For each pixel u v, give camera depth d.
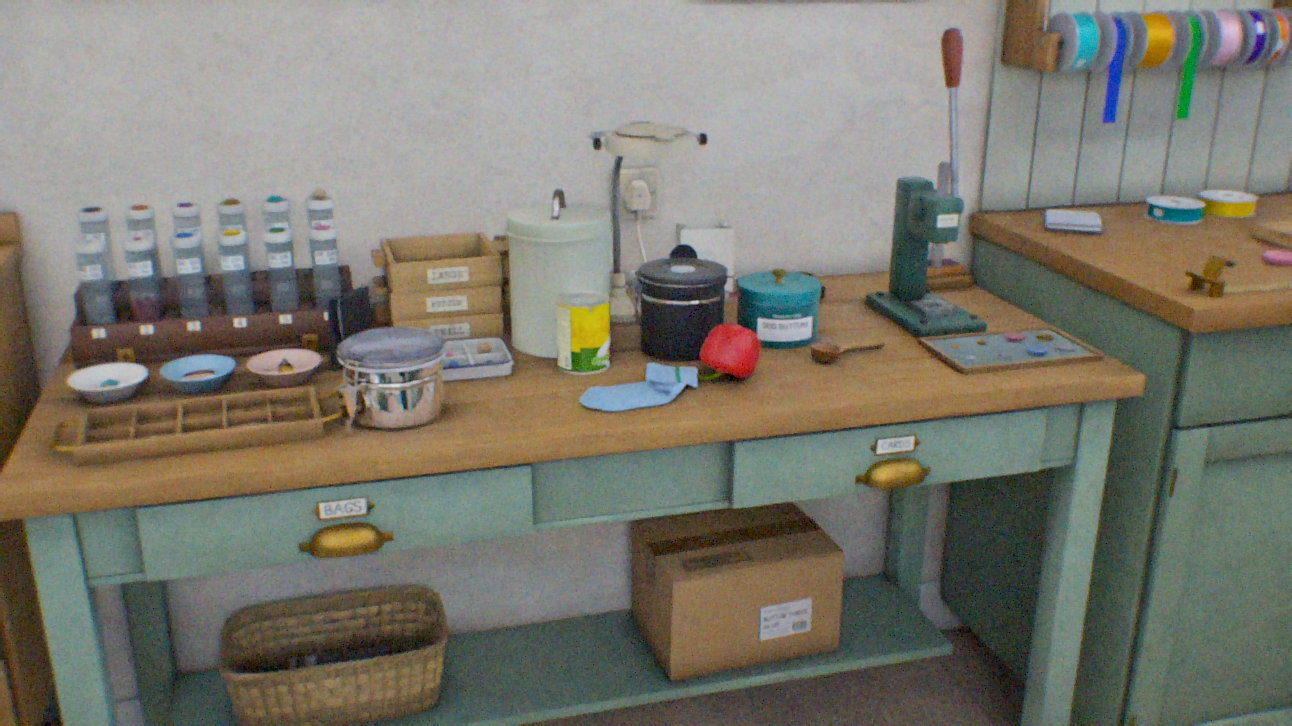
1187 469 1.816
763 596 2.093
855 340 1.877
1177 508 1.837
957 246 2.286
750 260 2.182
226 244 1.754
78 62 1.787
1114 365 1.775
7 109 1.783
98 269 1.721
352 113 1.914
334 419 1.537
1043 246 2.039
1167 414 1.798
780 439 1.623
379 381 1.514
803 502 2.386
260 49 1.847
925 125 2.185
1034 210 2.279
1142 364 1.835
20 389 1.790
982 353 1.806
